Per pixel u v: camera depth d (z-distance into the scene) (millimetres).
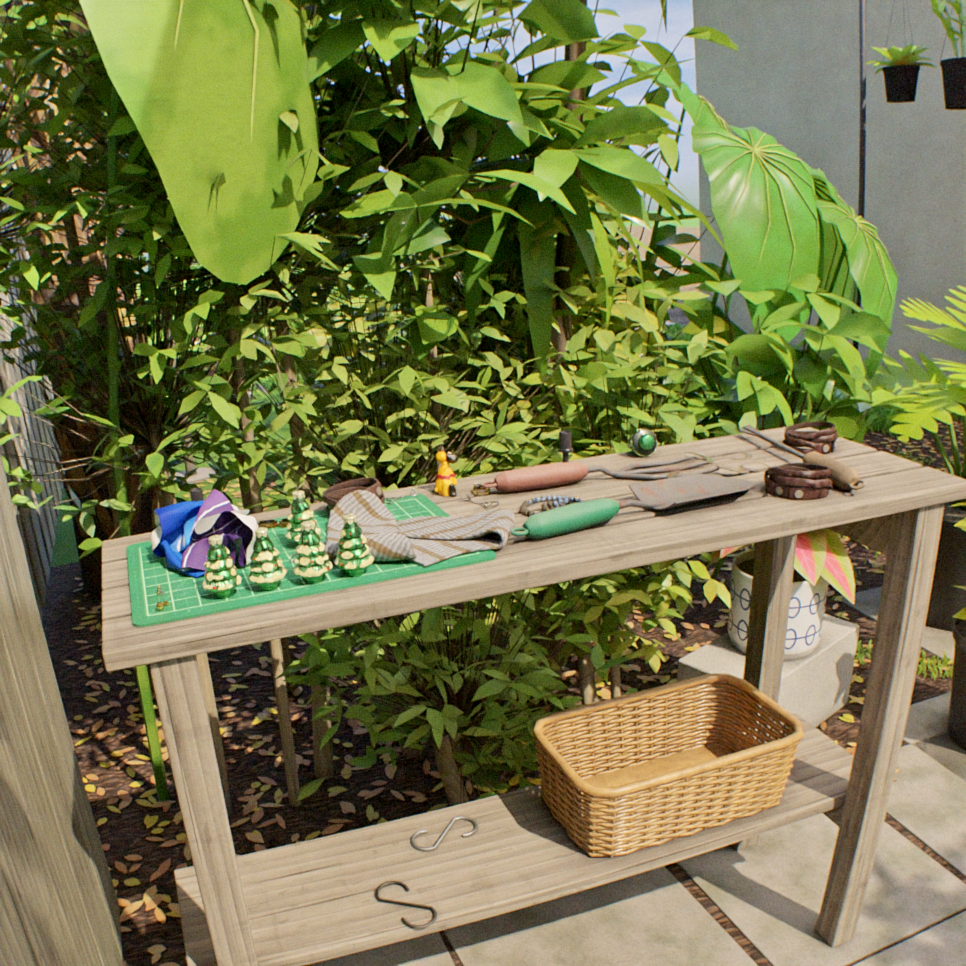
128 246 1103
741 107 5566
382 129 1362
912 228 4456
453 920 1078
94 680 2348
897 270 4643
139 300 1313
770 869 1416
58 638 2620
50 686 1249
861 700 1828
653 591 1605
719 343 2047
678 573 1592
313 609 829
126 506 1440
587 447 1657
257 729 2040
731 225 1822
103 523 2762
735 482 1013
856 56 4484
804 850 1443
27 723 1026
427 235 1345
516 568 865
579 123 1368
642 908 1384
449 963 1334
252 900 1142
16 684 1006
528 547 912
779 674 1341
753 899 1360
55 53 1176
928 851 1386
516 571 859
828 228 2214
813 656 1673
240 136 1072
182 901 1152
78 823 1258
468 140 1394
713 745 1319
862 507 927
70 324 1273
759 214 1802
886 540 1027
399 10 1154
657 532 912
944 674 1865
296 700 2142
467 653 1595
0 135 1164
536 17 1231
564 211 1443
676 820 1126
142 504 2805
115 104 1148
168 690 828
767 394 1717
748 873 1417
